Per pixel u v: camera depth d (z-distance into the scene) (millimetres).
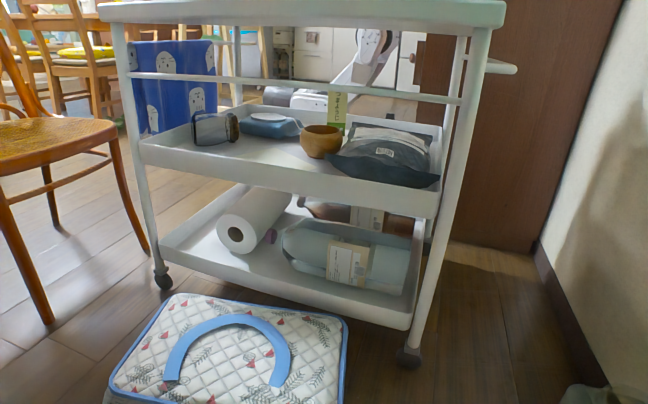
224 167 557
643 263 490
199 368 454
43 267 809
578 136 781
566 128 797
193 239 797
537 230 921
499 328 696
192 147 717
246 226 716
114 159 785
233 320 539
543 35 738
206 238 804
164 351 478
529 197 894
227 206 956
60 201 1139
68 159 1525
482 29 357
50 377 546
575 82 752
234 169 551
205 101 867
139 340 509
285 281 678
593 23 697
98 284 769
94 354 593
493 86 821
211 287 792
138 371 446
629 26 636
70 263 831
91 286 760
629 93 599
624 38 645
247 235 725
